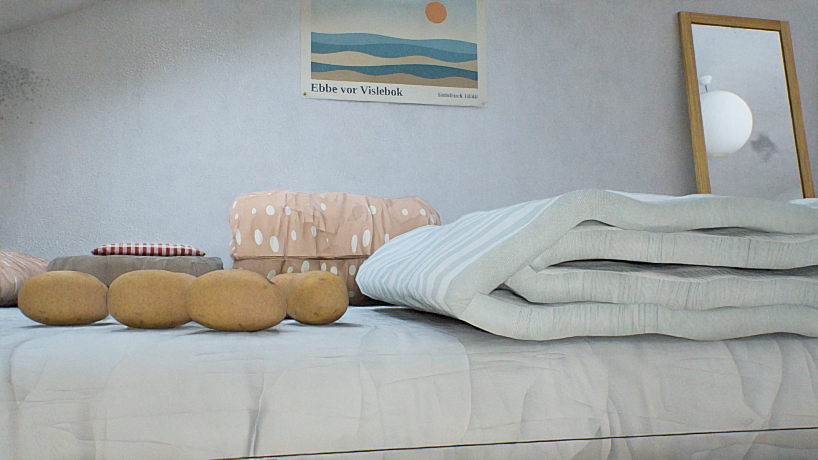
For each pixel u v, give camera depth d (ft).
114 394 1.659
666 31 7.644
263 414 1.722
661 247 2.066
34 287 2.262
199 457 1.670
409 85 6.898
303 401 1.751
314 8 6.744
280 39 6.647
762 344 2.137
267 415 1.723
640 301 2.054
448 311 1.987
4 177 5.996
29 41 6.133
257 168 6.496
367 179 6.731
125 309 2.062
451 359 1.887
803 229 2.178
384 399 1.798
